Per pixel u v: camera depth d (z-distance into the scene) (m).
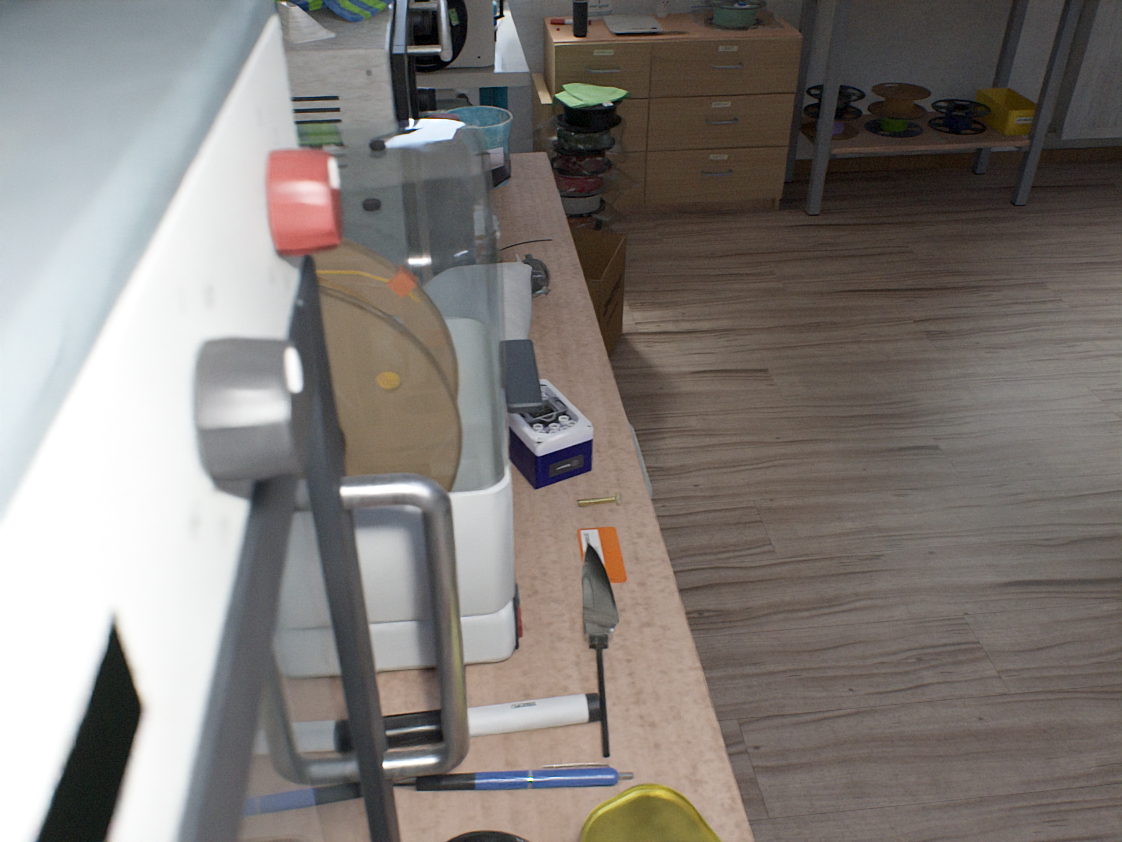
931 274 3.117
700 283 3.071
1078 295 2.998
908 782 1.609
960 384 2.591
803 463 2.312
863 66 3.635
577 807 0.560
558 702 0.599
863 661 1.819
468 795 0.566
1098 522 2.137
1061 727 1.697
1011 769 1.628
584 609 0.679
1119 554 2.053
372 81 0.925
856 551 2.063
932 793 1.592
